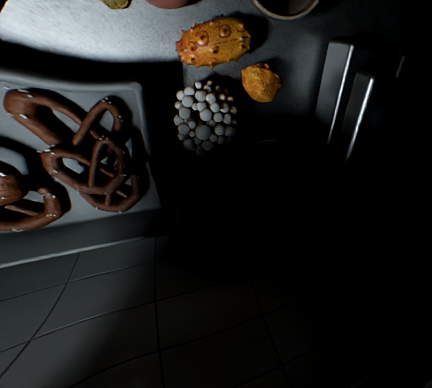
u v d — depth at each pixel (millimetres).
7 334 218
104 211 318
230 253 451
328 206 669
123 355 234
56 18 164
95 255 335
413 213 750
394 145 420
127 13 185
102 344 234
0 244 228
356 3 335
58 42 172
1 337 215
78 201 274
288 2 262
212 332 316
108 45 193
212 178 373
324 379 301
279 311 378
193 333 304
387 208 736
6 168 184
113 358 227
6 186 189
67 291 268
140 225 345
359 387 143
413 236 646
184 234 455
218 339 310
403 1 369
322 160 451
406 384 138
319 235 561
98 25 179
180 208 435
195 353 280
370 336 377
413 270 535
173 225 357
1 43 160
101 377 208
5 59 154
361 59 329
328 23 342
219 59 253
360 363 333
